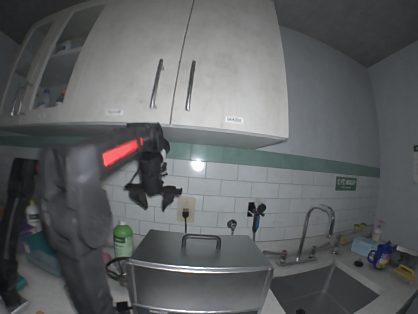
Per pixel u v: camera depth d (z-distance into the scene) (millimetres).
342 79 830
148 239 387
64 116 392
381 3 268
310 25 714
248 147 706
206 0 435
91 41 399
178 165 731
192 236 375
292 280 624
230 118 430
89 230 133
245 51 439
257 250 375
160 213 721
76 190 123
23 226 401
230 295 285
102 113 404
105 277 167
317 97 803
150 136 333
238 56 437
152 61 417
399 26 311
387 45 518
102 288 154
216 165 744
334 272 612
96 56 402
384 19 352
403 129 613
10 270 156
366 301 340
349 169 808
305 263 649
